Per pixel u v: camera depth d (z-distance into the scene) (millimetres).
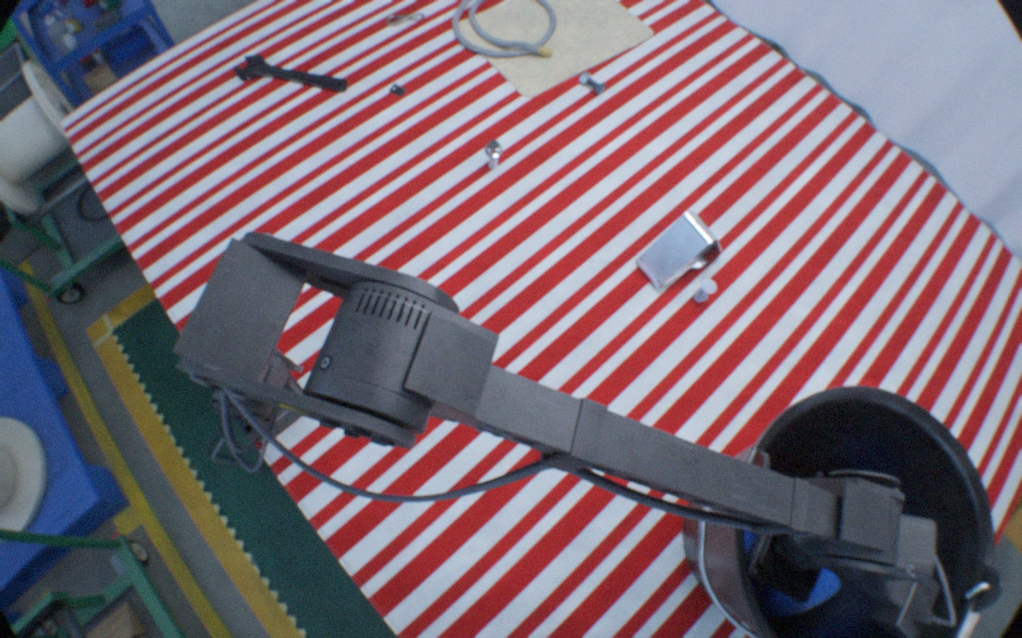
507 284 814
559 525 682
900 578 397
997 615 1400
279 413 664
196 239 823
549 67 993
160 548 1420
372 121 928
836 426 559
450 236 843
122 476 1490
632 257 842
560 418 288
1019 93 718
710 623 640
